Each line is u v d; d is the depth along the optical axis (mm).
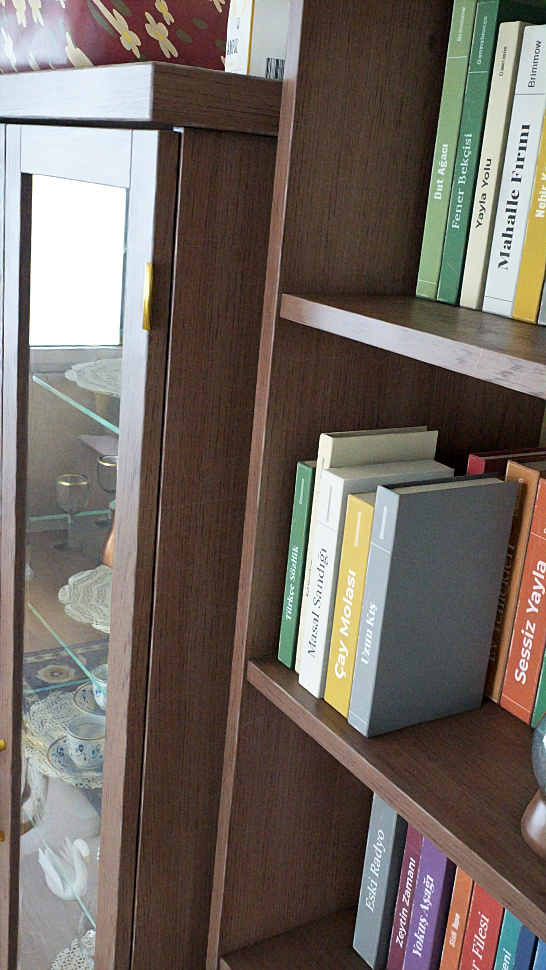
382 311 695
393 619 713
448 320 681
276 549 817
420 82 756
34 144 946
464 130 739
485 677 787
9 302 1045
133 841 921
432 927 851
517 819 657
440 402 864
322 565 761
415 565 708
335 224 754
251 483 799
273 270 746
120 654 875
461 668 768
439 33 752
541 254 690
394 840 883
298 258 746
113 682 894
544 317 691
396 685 735
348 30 712
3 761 1205
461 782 692
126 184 786
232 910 915
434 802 666
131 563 839
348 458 766
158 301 774
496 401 899
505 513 742
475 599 753
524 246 702
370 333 662
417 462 795
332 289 770
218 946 920
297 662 819
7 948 1261
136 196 773
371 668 722
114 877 931
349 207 756
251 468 797
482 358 577
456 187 751
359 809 966
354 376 806
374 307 713
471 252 747
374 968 923
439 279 780
